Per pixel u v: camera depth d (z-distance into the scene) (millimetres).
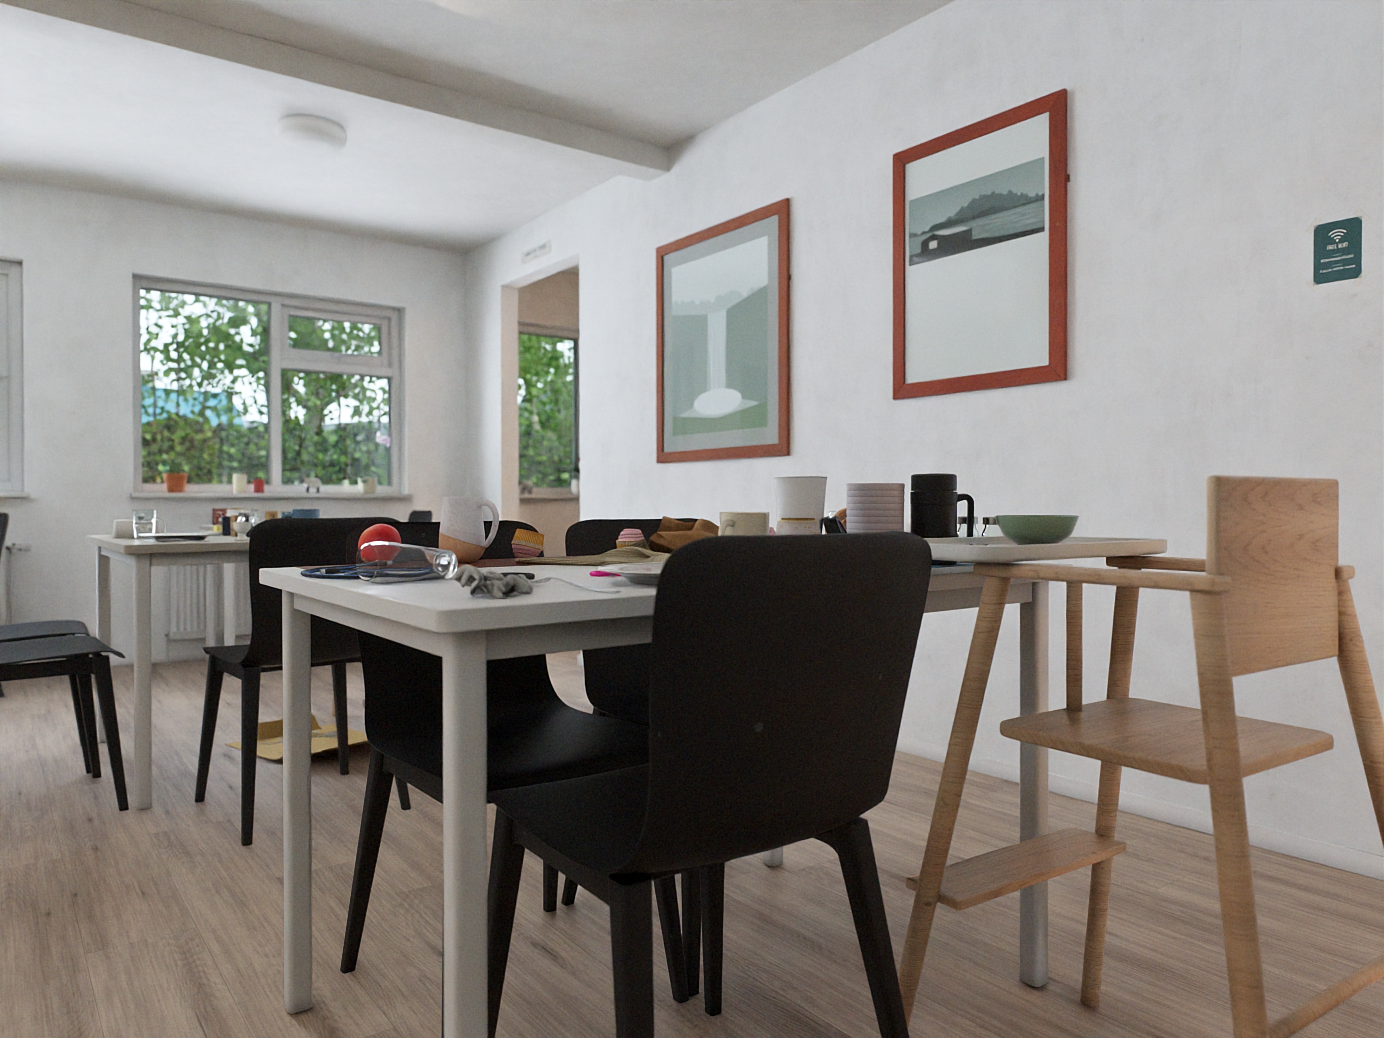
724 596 1000
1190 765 1081
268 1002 1639
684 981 1642
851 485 1653
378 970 1751
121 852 2349
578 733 1731
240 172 4688
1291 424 2311
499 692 1904
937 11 3156
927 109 3192
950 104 3116
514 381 5879
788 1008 1617
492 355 5912
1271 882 2150
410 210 5298
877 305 3375
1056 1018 1584
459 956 1031
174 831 2499
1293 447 2308
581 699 4181
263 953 1818
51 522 4892
